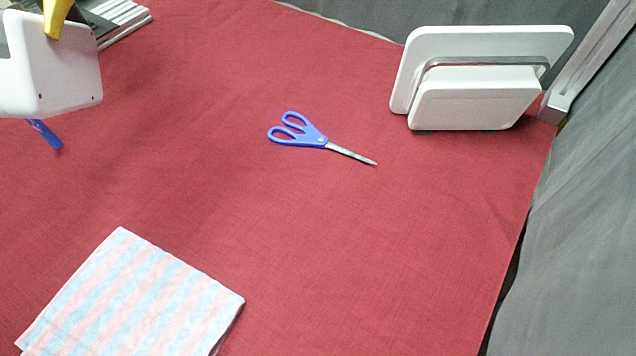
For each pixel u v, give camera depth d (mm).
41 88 323
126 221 505
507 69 509
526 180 534
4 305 436
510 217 497
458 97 514
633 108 346
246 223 499
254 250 474
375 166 556
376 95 657
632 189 282
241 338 408
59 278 456
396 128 605
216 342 388
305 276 451
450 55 500
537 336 299
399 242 477
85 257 473
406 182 536
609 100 436
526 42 478
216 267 461
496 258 460
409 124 578
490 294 433
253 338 408
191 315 411
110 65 729
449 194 522
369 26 778
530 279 384
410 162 560
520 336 330
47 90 332
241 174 552
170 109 645
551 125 602
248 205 517
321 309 426
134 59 740
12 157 582
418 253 467
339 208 511
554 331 276
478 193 522
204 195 529
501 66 511
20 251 480
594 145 397
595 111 464
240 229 494
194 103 654
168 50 758
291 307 428
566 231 364
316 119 622
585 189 361
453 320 415
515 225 489
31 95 311
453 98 516
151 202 524
